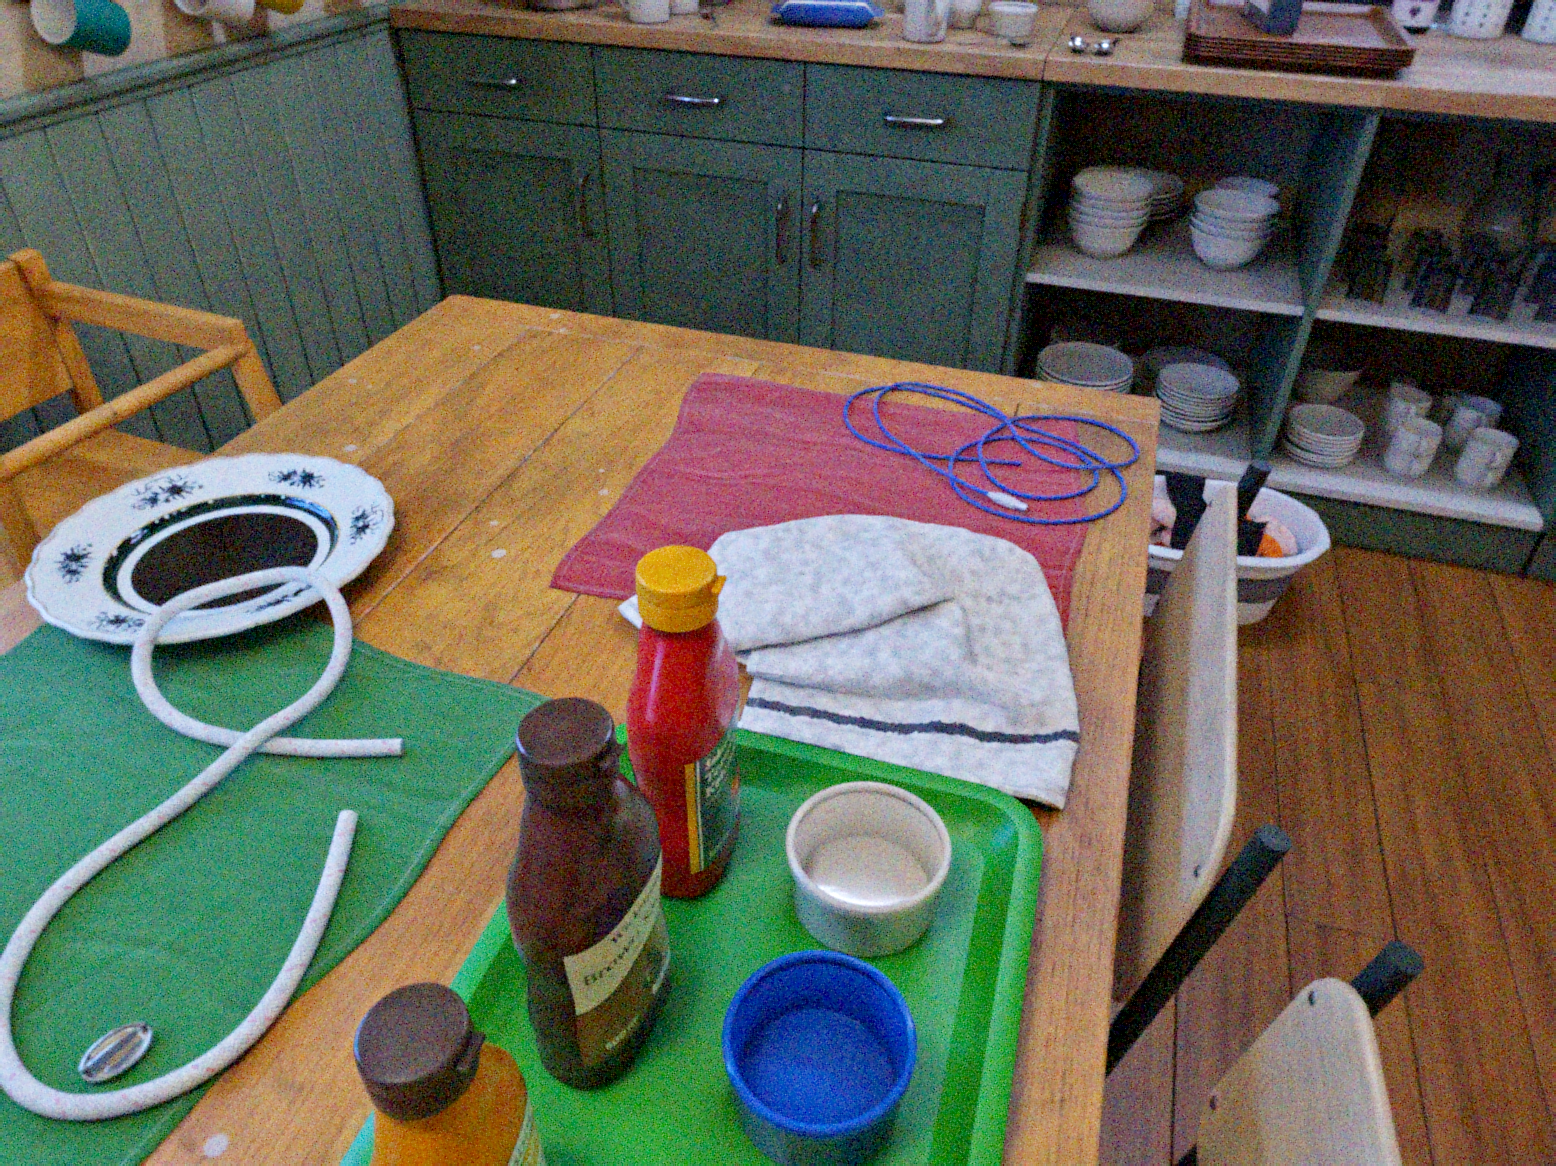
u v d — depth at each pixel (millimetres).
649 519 925
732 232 2245
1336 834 1636
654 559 520
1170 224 2379
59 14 1521
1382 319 1978
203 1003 555
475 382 1132
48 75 1551
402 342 1209
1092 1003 563
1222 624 770
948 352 2249
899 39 1964
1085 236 2147
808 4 2017
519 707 735
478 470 988
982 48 1908
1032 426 1070
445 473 983
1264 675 1926
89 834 642
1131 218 2105
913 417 1082
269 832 645
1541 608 2098
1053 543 905
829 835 629
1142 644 1991
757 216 2208
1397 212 2340
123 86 1643
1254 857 594
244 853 633
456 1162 368
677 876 591
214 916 597
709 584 508
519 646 788
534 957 456
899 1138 502
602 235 2333
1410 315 1983
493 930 568
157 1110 510
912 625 746
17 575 1156
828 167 2098
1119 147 2436
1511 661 1969
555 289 2457
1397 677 1928
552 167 2287
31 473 1466
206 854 632
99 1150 495
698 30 2009
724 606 774
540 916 439
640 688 530
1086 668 778
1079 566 880
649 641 525
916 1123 507
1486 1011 1400
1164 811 743
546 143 2251
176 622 773
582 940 448
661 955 525
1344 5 2062
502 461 1002
